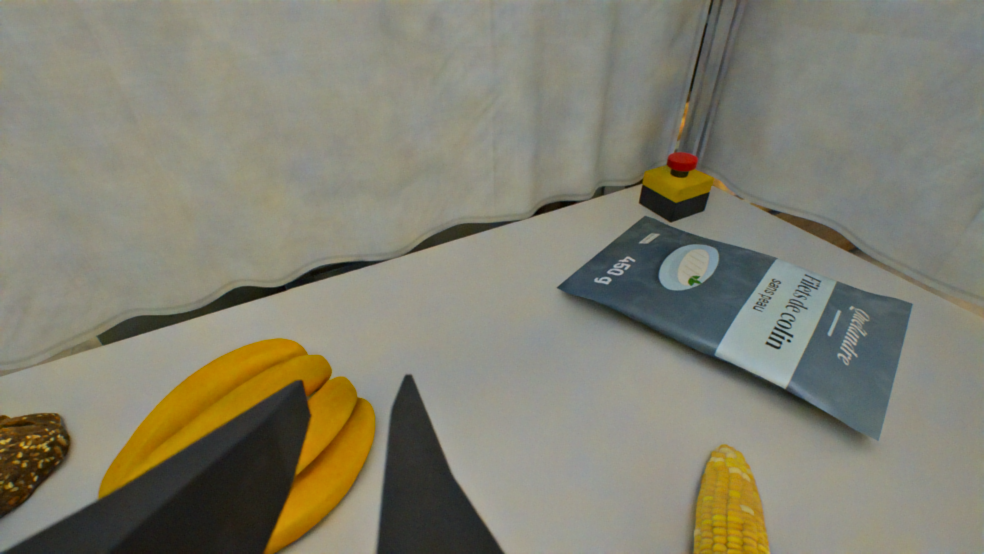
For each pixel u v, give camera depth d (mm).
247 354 354
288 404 92
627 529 329
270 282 556
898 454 369
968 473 356
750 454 373
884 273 552
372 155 514
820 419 397
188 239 495
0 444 355
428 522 55
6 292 432
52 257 447
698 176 648
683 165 627
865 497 343
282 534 308
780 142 631
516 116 577
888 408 404
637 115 679
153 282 497
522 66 542
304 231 557
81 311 481
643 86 654
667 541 322
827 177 613
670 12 610
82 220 446
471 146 595
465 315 512
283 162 501
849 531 325
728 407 408
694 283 485
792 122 610
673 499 346
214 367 340
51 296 457
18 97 374
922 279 536
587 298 530
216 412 309
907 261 544
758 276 491
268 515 84
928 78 493
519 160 614
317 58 447
